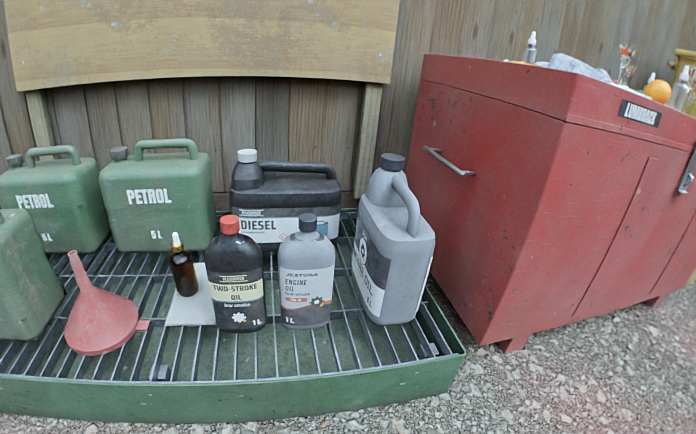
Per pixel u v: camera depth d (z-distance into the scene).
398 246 0.522
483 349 0.723
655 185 0.542
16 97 0.689
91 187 0.681
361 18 0.790
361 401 0.555
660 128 0.468
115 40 0.673
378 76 0.881
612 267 0.642
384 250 0.534
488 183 0.616
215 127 0.898
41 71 0.647
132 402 0.443
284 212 0.752
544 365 0.684
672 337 0.755
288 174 0.826
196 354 0.507
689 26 1.014
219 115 0.883
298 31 0.777
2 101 0.681
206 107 0.865
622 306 0.765
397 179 0.580
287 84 0.884
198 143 0.912
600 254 0.601
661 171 0.527
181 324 0.559
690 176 0.544
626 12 0.944
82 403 0.425
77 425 0.443
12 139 0.742
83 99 0.756
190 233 0.733
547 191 0.474
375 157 1.057
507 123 0.547
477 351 0.724
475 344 0.743
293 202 0.746
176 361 0.491
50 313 0.495
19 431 0.395
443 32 0.894
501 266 0.582
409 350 0.581
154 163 0.678
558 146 0.437
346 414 0.565
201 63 0.762
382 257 0.540
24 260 0.433
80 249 0.682
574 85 0.392
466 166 0.689
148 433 0.469
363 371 0.509
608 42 0.997
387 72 0.880
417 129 0.921
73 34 0.631
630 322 0.818
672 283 0.816
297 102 0.921
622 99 0.418
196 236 0.741
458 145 0.715
